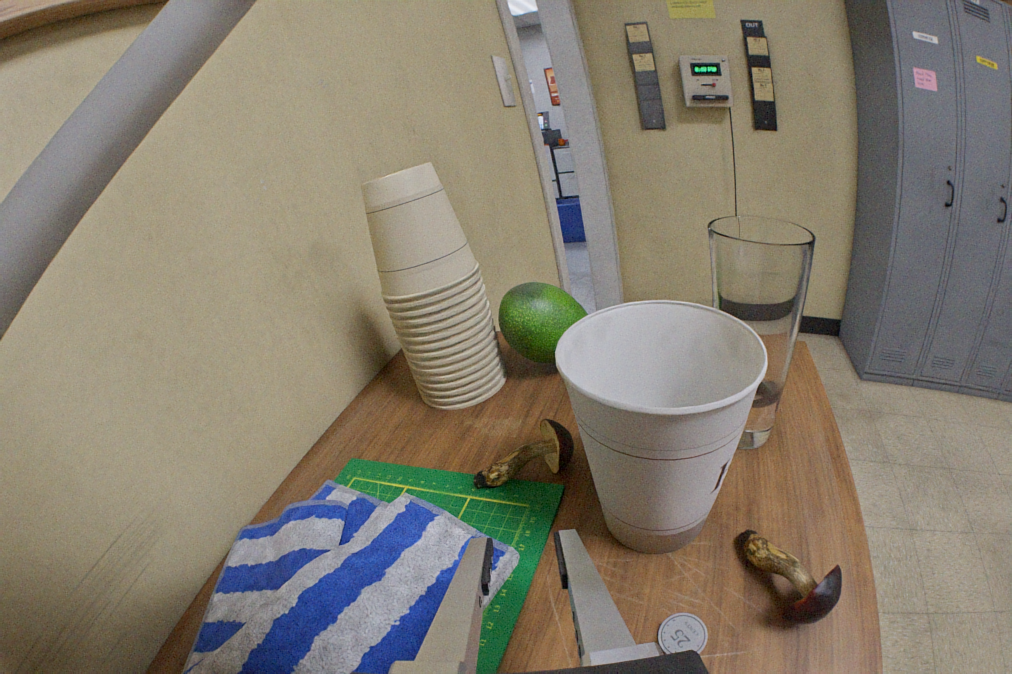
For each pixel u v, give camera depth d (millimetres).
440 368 333
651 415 138
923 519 888
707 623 175
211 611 240
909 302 1088
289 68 260
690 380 206
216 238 254
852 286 1434
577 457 282
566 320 318
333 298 378
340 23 289
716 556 200
